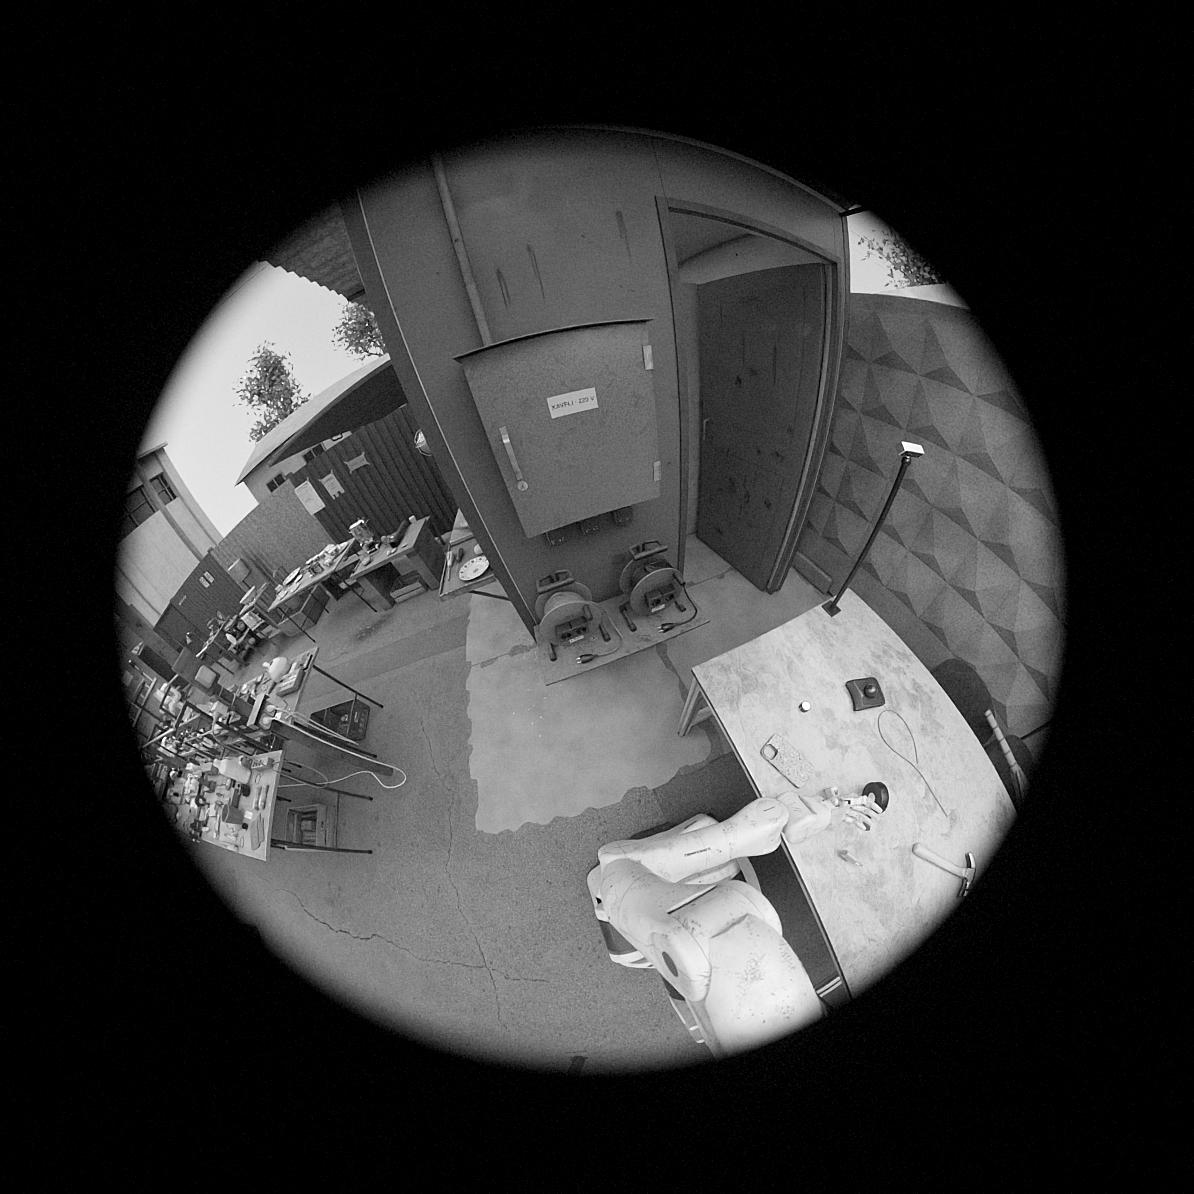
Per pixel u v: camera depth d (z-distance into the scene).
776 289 0.645
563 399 0.538
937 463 0.627
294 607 2.592
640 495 0.782
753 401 1.178
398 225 0.197
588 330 0.441
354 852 0.865
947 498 0.638
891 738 0.470
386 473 2.586
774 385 1.003
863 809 0.343
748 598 1.831
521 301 0.443
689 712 0.989
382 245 0.220
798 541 1.475
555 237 0.335
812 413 0.914
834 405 0.848
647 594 0.986
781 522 1.415
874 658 0.642
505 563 0.974
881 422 0.835
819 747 0.538
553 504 0.720
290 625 2.573
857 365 0.784
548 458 0.628
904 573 1.007
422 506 3.046
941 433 0.541
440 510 3.157
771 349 0.889
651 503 0.990
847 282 0.414
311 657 1.183
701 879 0.571
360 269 0.240
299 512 2.351
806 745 0.554
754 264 0.693
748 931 0.111
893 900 0.192
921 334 0.375
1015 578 0.363
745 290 0.773
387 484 2.688
